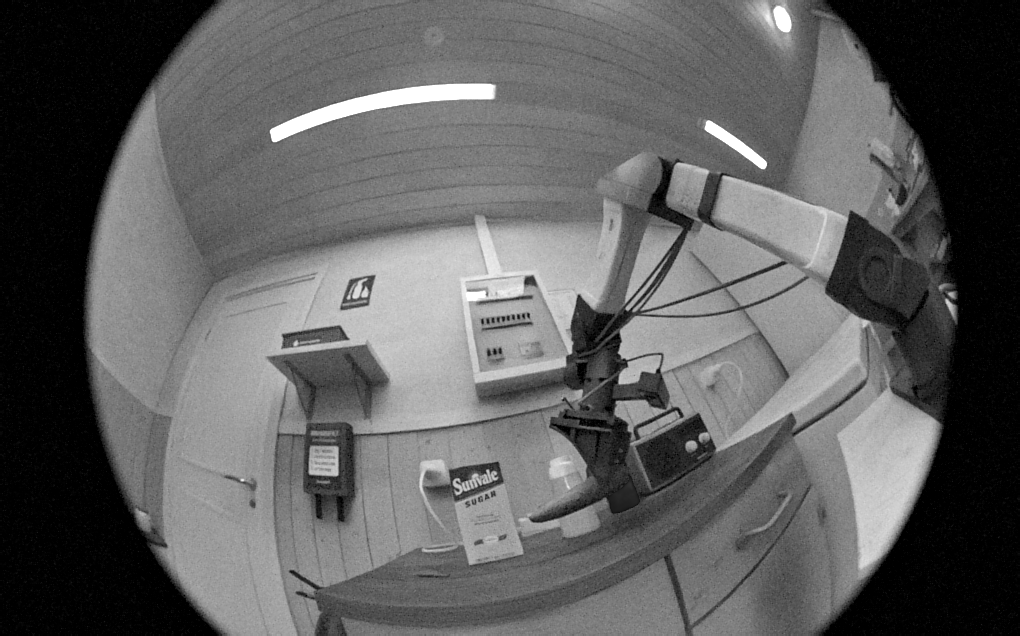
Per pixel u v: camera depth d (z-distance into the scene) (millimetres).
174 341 475
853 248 54
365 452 565
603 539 246
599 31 674
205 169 434
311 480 424
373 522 434
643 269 1307
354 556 348
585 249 1367
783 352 890
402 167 1085
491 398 741
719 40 566
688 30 575
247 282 956
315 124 684
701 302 1177
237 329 736
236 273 992
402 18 469
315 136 759
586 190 1477
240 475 353
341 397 663
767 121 1031
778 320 923
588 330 383
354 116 781
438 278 1087
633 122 1138
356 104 700
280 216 963
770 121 1024
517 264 1204
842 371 183
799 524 121
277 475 422
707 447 440
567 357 473
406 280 1062
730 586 101
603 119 1112
